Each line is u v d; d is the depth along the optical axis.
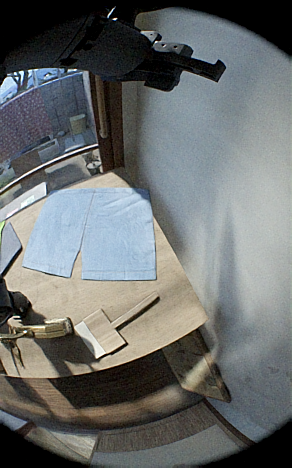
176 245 0.460
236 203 0.186
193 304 0.288
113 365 0.221
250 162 0.133
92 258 0.318
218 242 0.261
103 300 0.283
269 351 0.155
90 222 0.358
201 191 0.253
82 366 0.211
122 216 0.370
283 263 0.130
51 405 0.421
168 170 0.328
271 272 0.154
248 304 0.216
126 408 0.541
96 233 0.346
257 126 0.095
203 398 0.573
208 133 0.170
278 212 0.122
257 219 0.158
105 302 0.282
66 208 0.374
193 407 0.520
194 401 0.570
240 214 0.186
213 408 0.408
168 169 0.326
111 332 0.245
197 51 0.066
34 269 0.293
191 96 0.148
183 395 0.610
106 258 0.321
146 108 0.271
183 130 0.214
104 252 0.326
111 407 0.534
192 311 0.281
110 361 0.225
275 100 0.051
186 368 0.582
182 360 0.606
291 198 0.098
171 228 0.448
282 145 0.080
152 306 0.284
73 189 0.406
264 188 0.130
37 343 0.217
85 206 0.379
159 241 0.348
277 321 0.144
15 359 0.175
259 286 0.183
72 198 0.390
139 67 0.062
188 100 0.159
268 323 0.165
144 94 0.242
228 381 0.350
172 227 0.439
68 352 0.222
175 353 0.654
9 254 0.294
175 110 0.199
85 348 0.233
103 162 0.460
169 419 0.455
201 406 0.496
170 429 0.334
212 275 0.318
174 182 0.327
